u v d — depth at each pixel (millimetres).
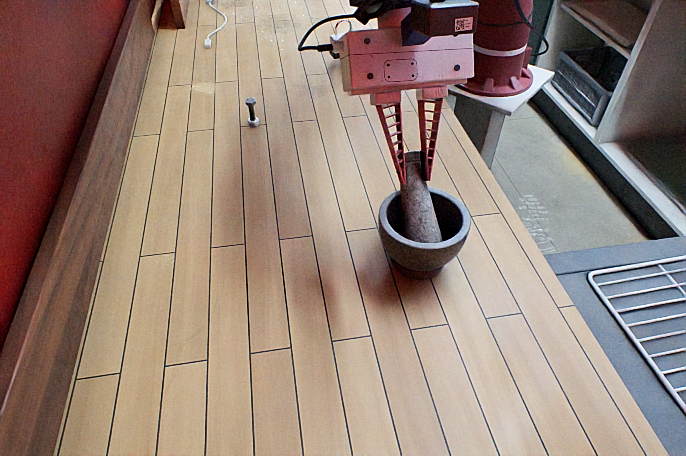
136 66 849
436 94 500
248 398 457
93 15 723
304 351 492
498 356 489
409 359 486
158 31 1047
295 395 459
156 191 669
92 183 581
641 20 2041
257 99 845
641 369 567
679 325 611
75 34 643
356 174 697
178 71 918
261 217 633
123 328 511
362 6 409
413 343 499
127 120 756
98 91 685
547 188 2073
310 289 549
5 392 365
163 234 610
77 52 642
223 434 433
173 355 489
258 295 543
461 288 550
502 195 665
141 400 455
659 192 1812
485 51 1083
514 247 596
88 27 695
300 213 638
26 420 384
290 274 564
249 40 1016
